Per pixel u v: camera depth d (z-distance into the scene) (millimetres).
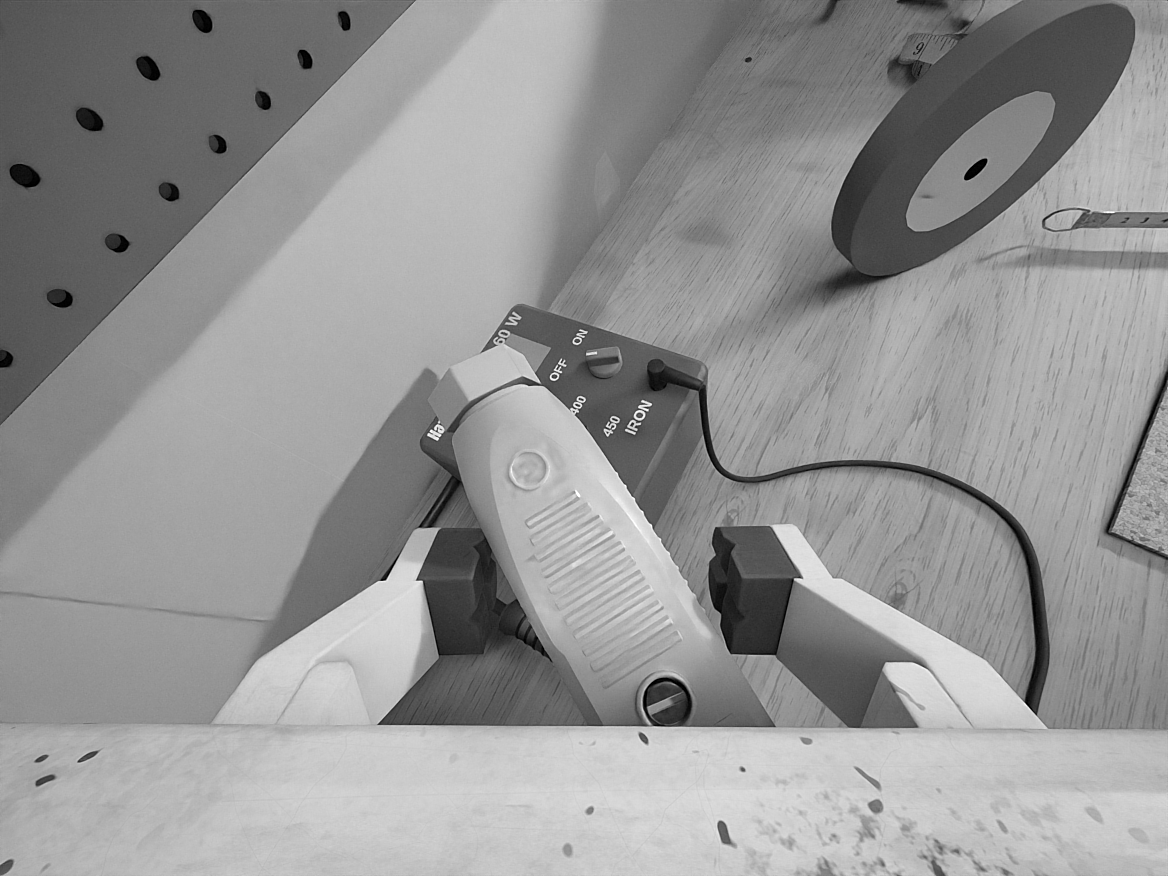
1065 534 258
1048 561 255
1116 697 227
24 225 145
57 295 174
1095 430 276
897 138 248
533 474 82
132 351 199
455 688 301
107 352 192
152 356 205
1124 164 341
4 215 141
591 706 76
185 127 167
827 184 398
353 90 233
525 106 331
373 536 365
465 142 300
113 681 243
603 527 80
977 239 344
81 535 207
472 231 333
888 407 309
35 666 212
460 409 89
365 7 201
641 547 79
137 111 156
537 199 379
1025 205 346
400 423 345
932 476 285
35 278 151
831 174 401
